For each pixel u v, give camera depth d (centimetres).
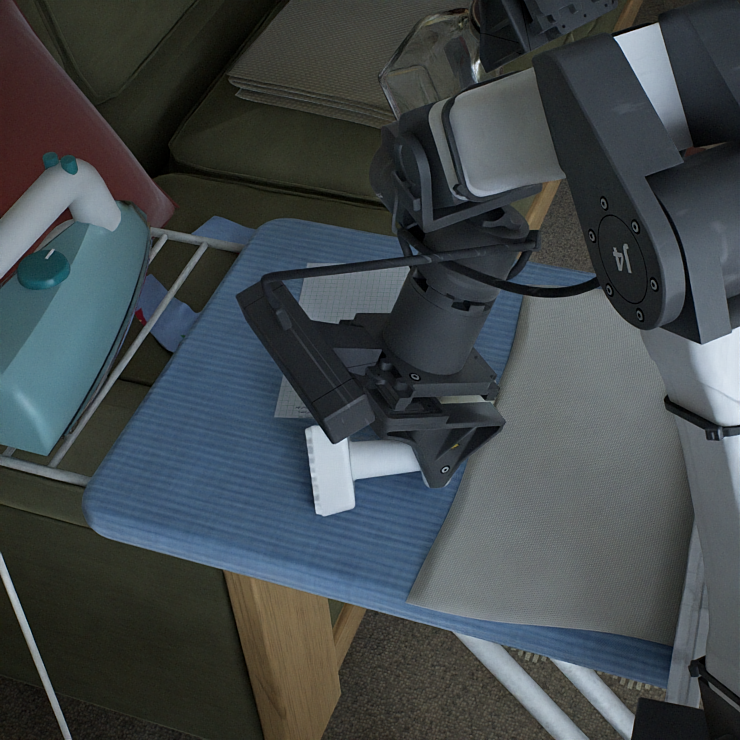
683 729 84.3
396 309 91.2
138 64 223.8
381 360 90.1
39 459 148.2
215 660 162.7
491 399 94.2
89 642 170.9
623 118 59.1
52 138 179.2
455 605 95.0
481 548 98.2
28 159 175.4
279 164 212.3
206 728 174.9
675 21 62.3
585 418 106.0
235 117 219.5
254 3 254.1
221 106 222.6
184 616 158.5
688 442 65.4
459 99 76.9
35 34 189.4
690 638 89.8
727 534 64.9
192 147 217.1
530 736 189.1
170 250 197.7
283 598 155.6
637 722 84.8
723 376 60.2
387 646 200.9
